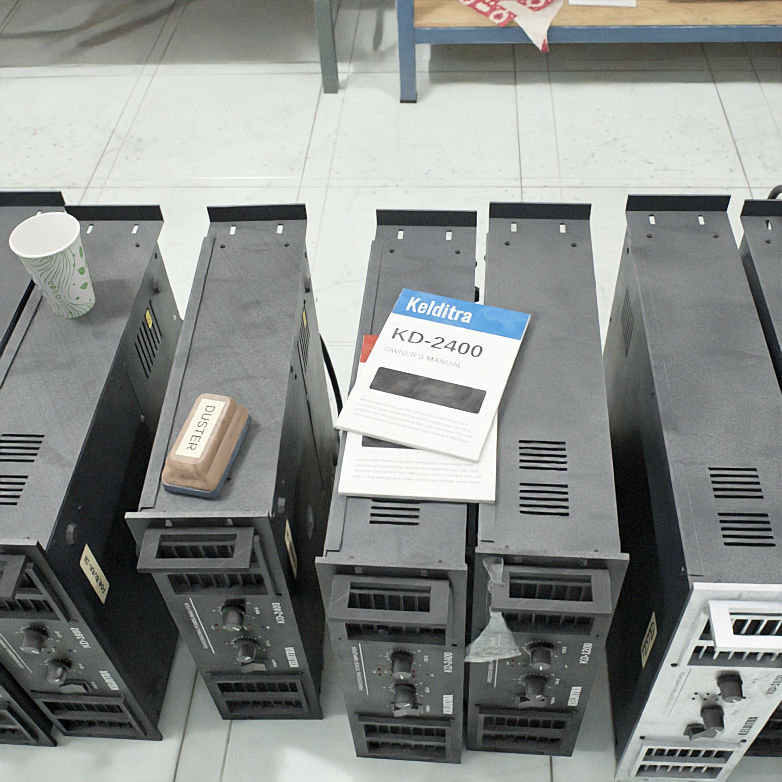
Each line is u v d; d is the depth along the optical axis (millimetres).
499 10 2120
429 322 1047
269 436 967
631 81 2300
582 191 2007
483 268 1852
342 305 1798
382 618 814
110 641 1056
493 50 2432
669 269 1113
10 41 2592
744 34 2085
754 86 2261
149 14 2660
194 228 1980
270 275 1138
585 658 979
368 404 969
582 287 1099
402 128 2202
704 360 1012
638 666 1050
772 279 1094
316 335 1281
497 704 1091
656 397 977
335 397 1477
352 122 2229
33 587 926
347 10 2620
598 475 915
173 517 874
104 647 1032
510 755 1207
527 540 869
